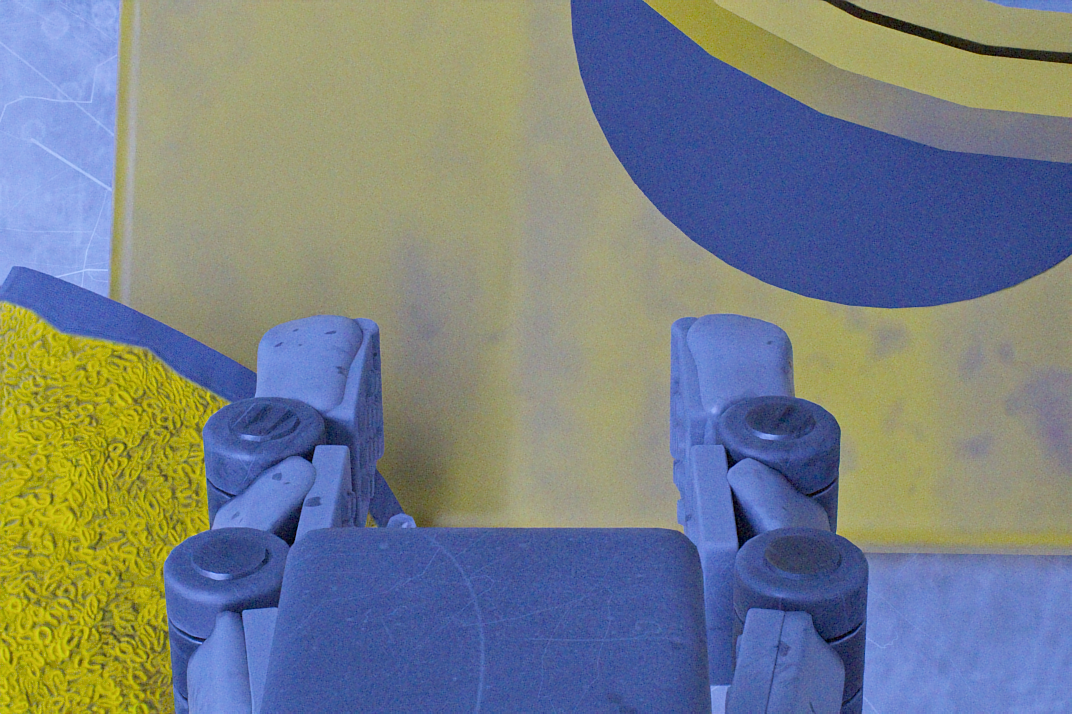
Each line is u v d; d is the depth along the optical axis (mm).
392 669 201
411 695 198
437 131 494
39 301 423
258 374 315
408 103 495
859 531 480
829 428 295
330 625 206
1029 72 286
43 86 529
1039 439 480
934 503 479
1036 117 286
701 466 291
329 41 498
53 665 407
